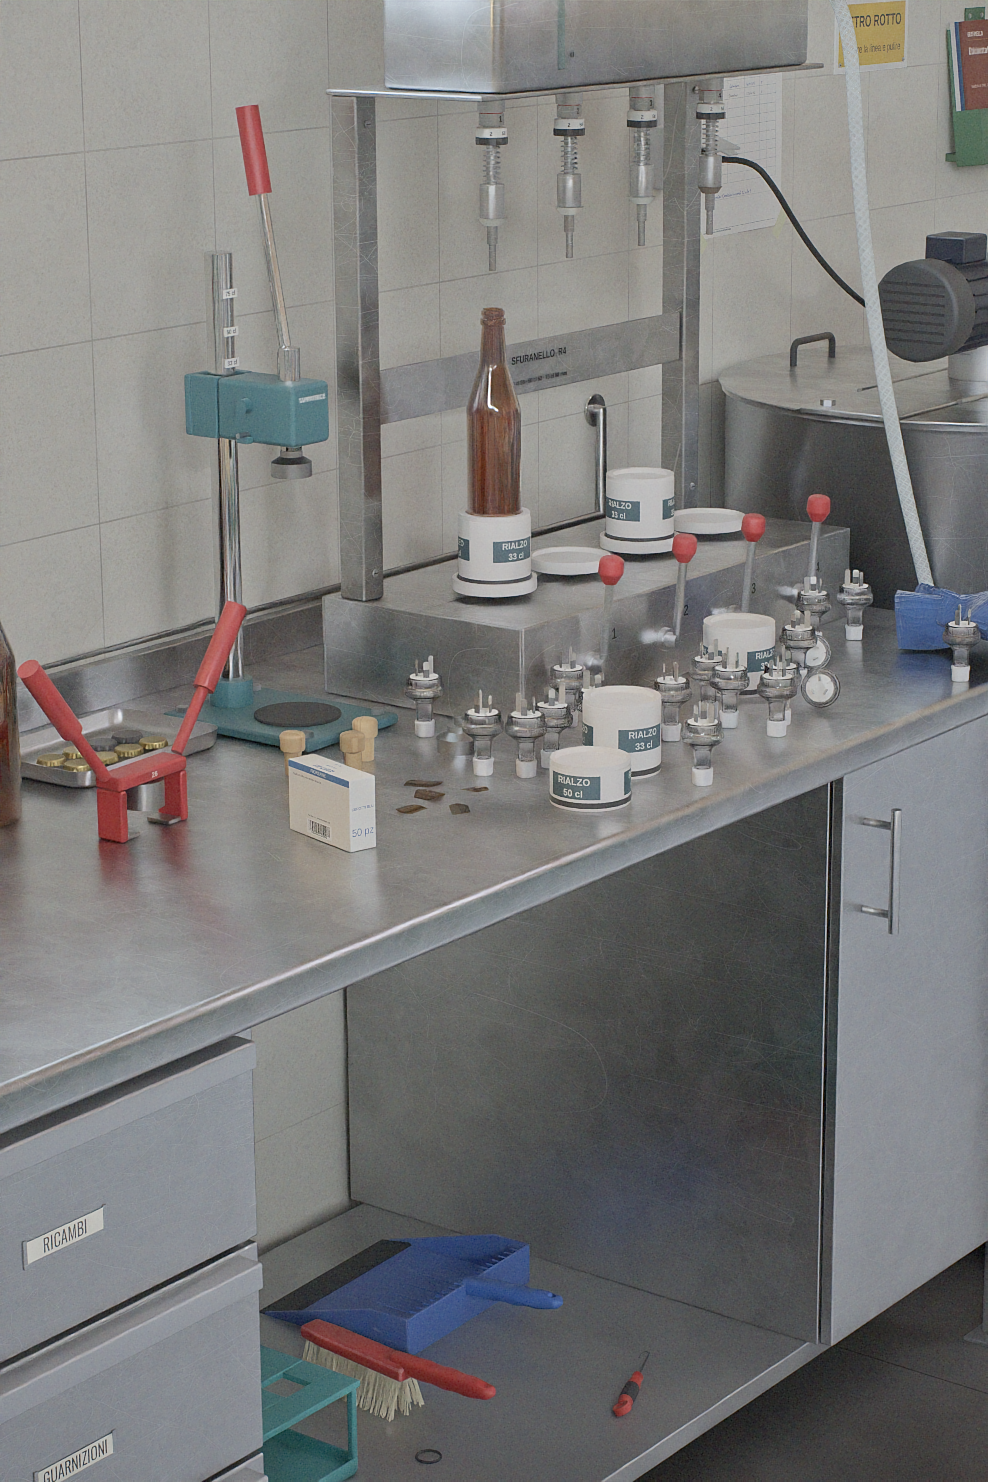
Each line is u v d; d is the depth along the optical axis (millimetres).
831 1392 3863
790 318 4524
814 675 3458
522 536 3486
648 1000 3626
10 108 3274
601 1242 3747
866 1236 3598
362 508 3466
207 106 3506
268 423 3304
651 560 3693
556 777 3108
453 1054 3827
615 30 3410
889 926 3452
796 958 3486
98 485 3462
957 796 3607
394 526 3883
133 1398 2626
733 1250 3628
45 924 2781
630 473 3745
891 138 4667
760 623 3545
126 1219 2584
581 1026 3695
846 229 4607
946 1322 4046
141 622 3551
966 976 3694
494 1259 3772
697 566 3660
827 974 3471
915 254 4774
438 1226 3905
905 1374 3907
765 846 3479
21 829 3056
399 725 3416
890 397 3907
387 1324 3564
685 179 3859
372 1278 3753
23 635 3407
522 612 3441
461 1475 3301
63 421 3405
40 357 3363
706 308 4350
